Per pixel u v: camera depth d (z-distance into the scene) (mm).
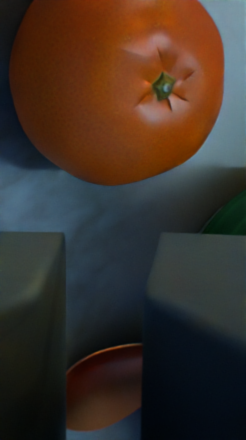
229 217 304
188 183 315
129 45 250
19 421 59
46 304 66
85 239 303
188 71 261
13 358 57
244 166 324
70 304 306
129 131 258
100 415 315
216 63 266
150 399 60
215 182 320
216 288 61
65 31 251
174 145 266
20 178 288
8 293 58
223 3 305
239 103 317
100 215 303
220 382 51
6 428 58
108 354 310
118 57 250
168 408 57
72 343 310
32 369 60
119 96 253
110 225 306
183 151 269
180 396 55
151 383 59
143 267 315
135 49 251
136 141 260
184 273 65
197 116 266
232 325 52
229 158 320
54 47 252
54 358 74
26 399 60
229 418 50
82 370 312
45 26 255
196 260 70
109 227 306
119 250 309
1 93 279
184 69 260
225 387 50
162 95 258
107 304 312
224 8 306
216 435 52
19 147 286
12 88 264
